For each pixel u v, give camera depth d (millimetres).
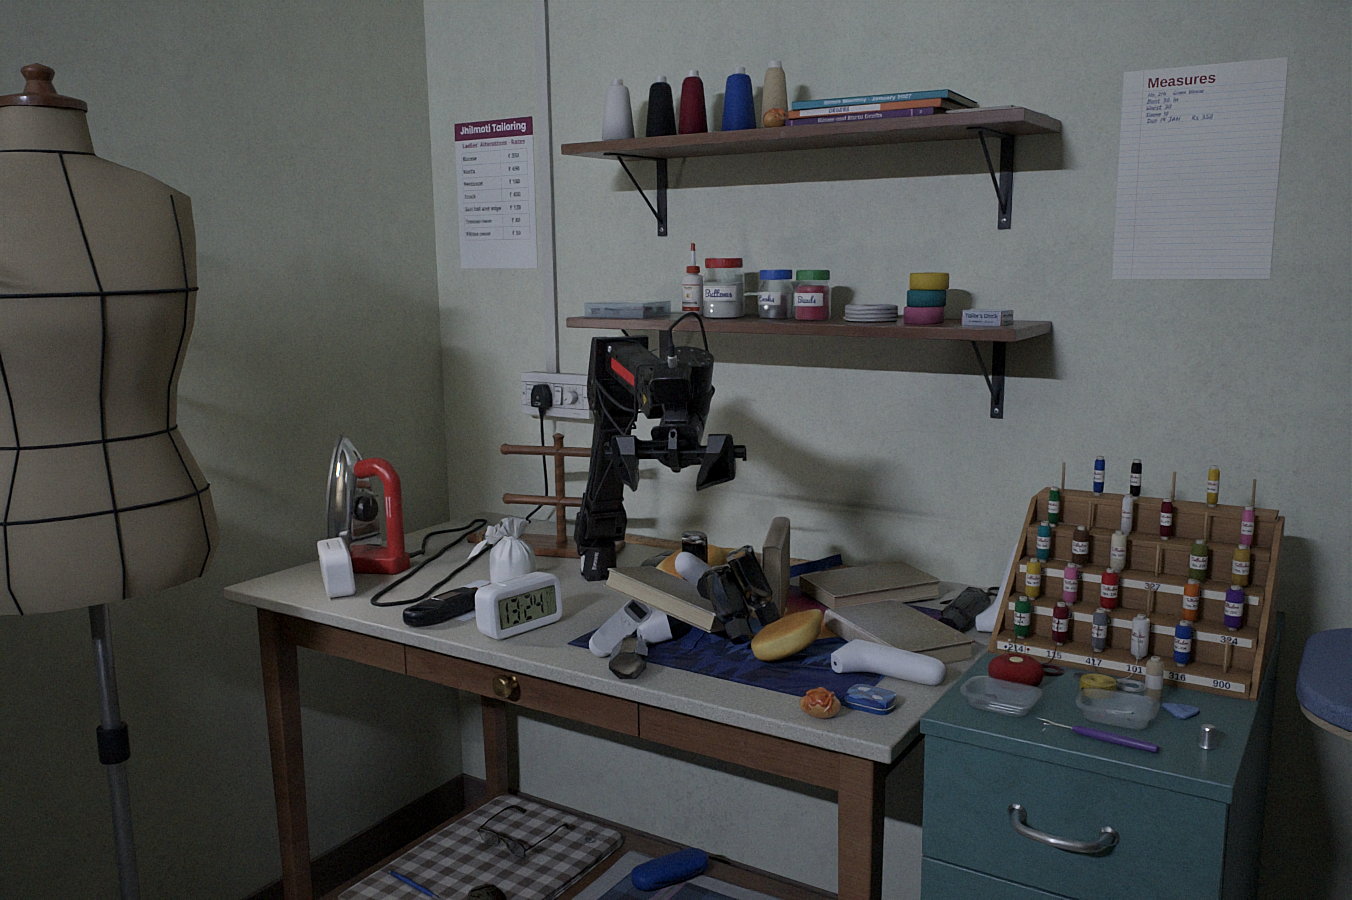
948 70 1746
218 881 2064
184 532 1512
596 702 1535
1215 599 1375
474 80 2262
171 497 1497
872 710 1334
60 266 1346
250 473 2046
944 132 1643
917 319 1683
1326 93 1483
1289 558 1596
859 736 1275
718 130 1981
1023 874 1220
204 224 1923
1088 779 1164
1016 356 1760
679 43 1995
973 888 1255
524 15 2169
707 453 1301
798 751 1369
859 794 1317
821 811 2093
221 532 2005
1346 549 1555
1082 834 1177
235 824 2085
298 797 1962
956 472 1844
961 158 1757
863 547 1958
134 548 1455
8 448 1383
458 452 2454
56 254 1349
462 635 1630
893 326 1653
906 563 1848
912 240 1821
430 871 2090
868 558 1956
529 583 1636
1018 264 1735
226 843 2072
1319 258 1517
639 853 2182
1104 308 1677
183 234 1496
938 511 1872
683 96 1862
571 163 2165
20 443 1384
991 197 1741
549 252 2212
